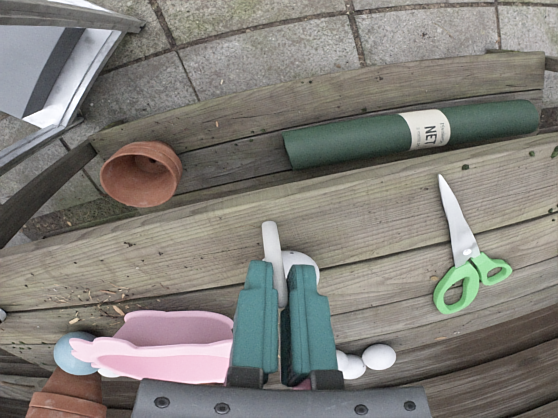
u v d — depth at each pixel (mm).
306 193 192
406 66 586
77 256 216
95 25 443
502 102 591
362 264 246
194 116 643
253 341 111
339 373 101
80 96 680
